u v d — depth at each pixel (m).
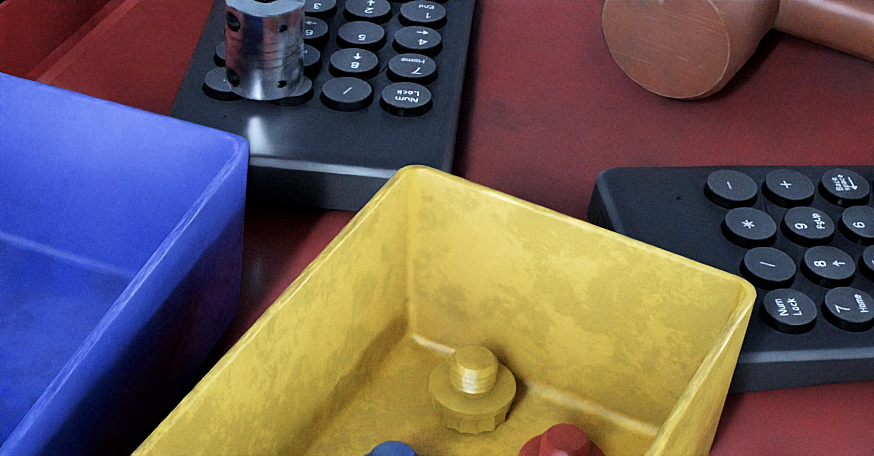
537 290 0.486
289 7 0.566
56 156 0.517
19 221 0.537
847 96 0.634
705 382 0.428
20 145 0.520
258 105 0.582
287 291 0.443
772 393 0.513
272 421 0.453
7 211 0.537
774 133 0.613
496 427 0.491
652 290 0.468
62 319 0.516
